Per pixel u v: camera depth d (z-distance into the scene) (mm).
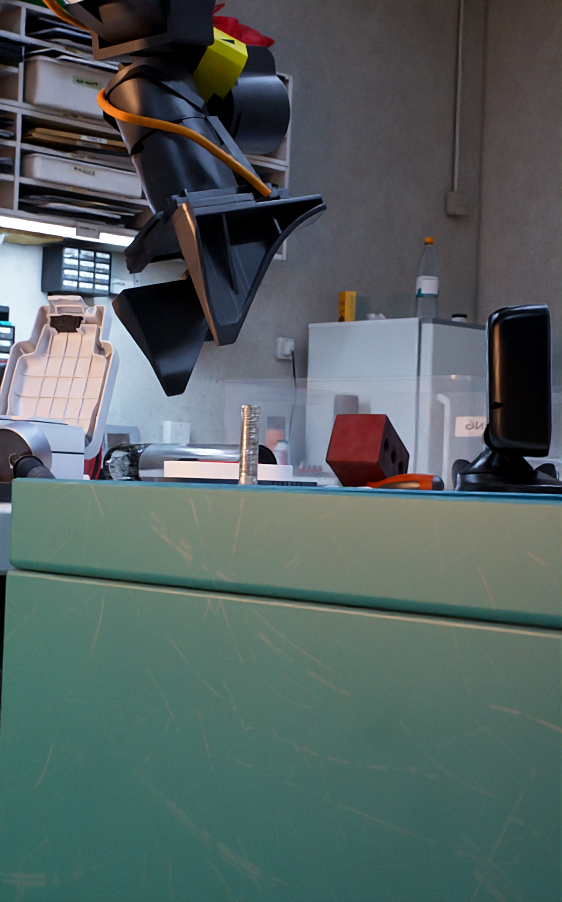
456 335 5479
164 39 1035
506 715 463
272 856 527
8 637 634
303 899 517
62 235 4915
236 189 1028
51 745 612
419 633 487
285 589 528
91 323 1609
